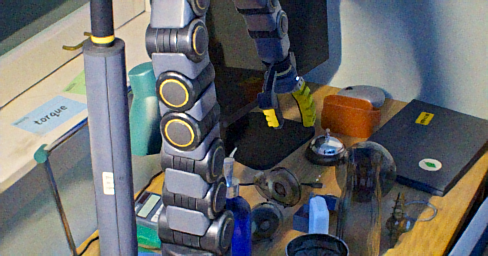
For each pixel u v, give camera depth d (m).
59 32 1.846
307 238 1.708
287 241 1.846
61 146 1.725
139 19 2.075
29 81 1.792
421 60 2.303
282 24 1.502
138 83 1.452
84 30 1.920
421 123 2.192
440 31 2.249
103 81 1.231
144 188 1.994
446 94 2.312
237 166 2.079
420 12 2.251
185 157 1.308
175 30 1.230
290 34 2.132
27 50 1.771
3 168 1.554
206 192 1.329
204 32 1.248
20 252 1.699
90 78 1.235
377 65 2.360
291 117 2.264
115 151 1.280
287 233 1.868
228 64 1.969
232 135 2.168
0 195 1.590
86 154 1.805
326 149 2.070
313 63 2.235
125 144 1.286
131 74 1.456
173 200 1.350
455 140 2.126
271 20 1.482
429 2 2.230
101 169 1.293
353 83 2.410
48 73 1.842
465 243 1.564
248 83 2.040
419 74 2.321
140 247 1.814
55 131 1.659
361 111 2.145
